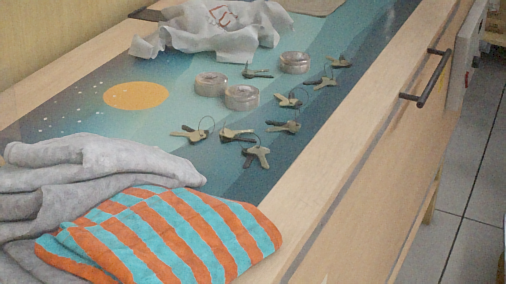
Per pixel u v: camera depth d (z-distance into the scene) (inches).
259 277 28.25
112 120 39.54
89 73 45.02
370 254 48.93
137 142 35.01
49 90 43.36
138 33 50.69
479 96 122.96
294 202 32.40
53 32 47.67
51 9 46.74
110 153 28.94
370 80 42.99
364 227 43.96
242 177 34.19
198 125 38.64
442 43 55.76
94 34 51.88
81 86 43.45
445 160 104.84
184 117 39.47
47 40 47.37
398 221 57.43
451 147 108.01
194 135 37.28
